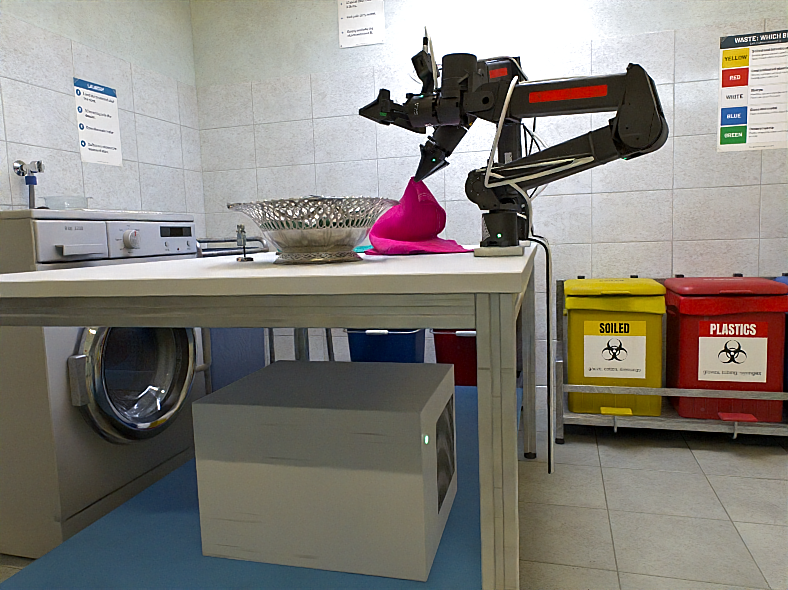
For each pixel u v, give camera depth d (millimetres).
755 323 1898
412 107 1061
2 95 1827
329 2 2575
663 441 2070
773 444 2005
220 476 964
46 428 1354
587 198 2357
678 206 2267
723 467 1831
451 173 2499
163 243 1723
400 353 2266
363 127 2586
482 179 983
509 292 615
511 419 638
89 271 979
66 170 2062
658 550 1376
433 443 958
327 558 930
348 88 2586
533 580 1276
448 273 629
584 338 2052
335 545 924
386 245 1232
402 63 2508
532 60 2360
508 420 639
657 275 2314
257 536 959
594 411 2069
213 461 965
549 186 2393
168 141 2596
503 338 631
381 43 2530
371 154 2589
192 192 2762
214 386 2112
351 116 2596
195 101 2790
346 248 978
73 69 2095
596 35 2290
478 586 877
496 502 661
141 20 2443
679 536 1435
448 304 642
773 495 1633
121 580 926
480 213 2482
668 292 2154
